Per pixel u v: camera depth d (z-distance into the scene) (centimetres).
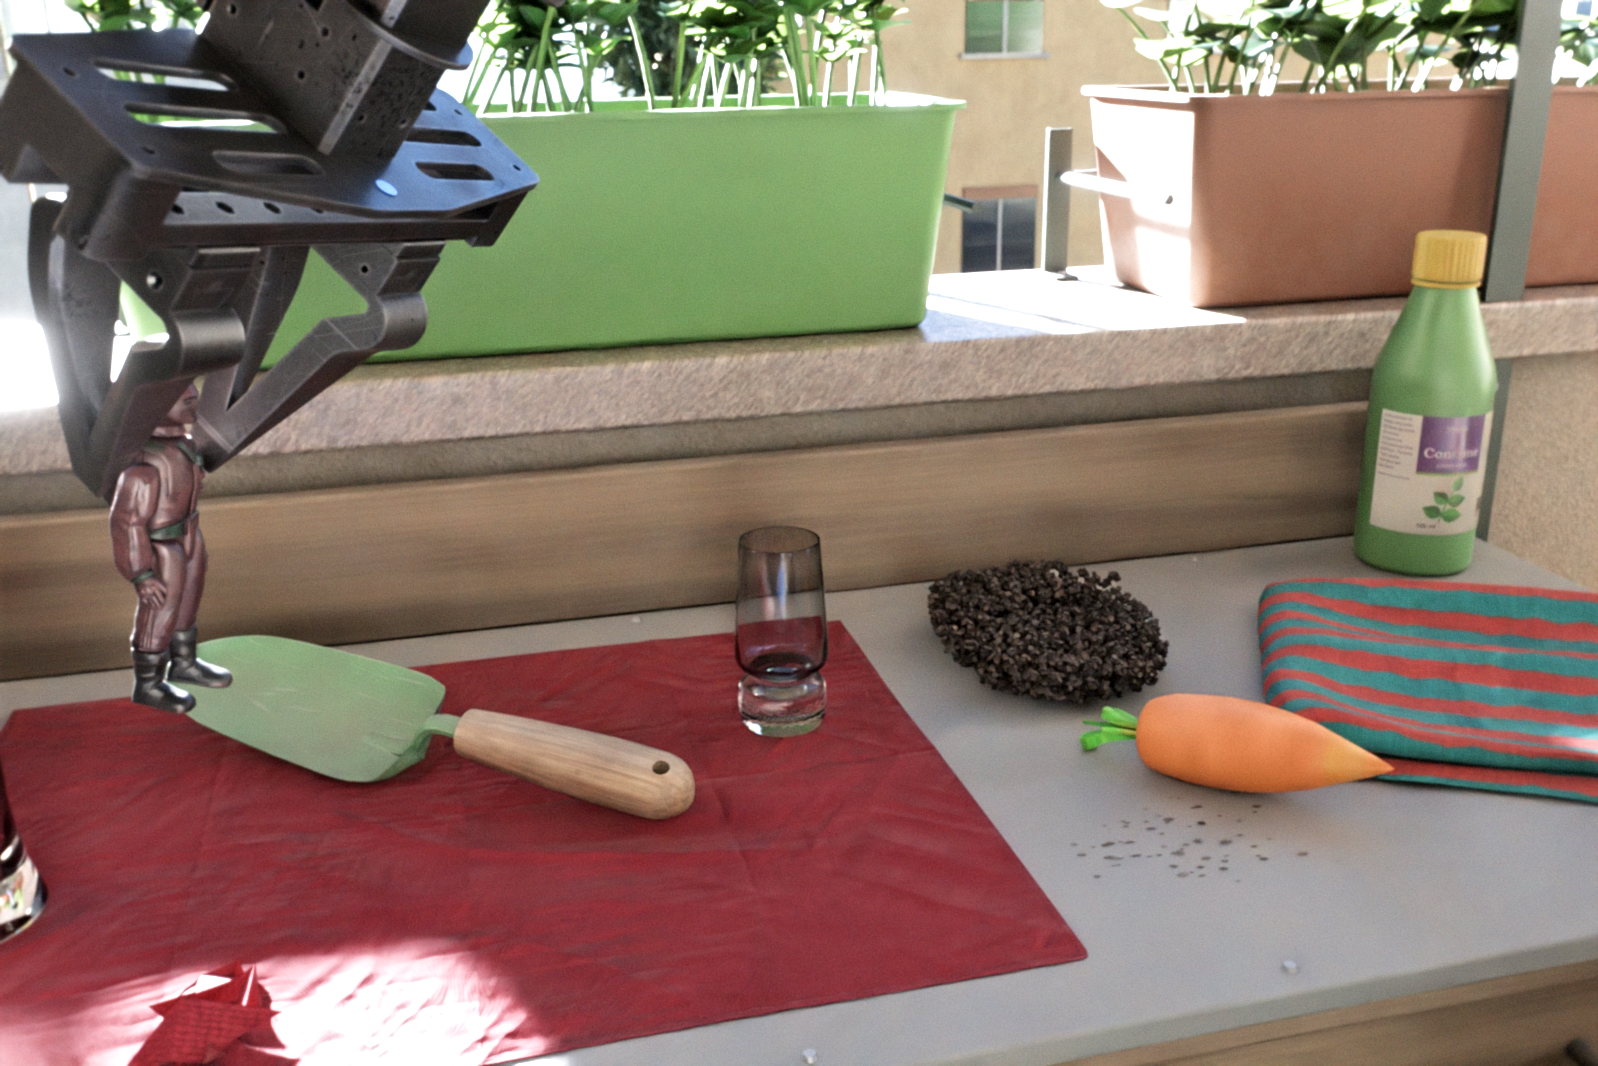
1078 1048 51.1
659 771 64.3
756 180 87.1
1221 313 97.4
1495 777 66.6
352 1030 51.5
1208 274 97.5
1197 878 60.0
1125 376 93.8
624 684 78.6
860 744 71.6
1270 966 54.4
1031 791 67.1
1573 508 108.2
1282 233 97.6
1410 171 98.1
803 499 89.0
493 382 83.7
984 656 76.7
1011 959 54.9
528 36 88.3
